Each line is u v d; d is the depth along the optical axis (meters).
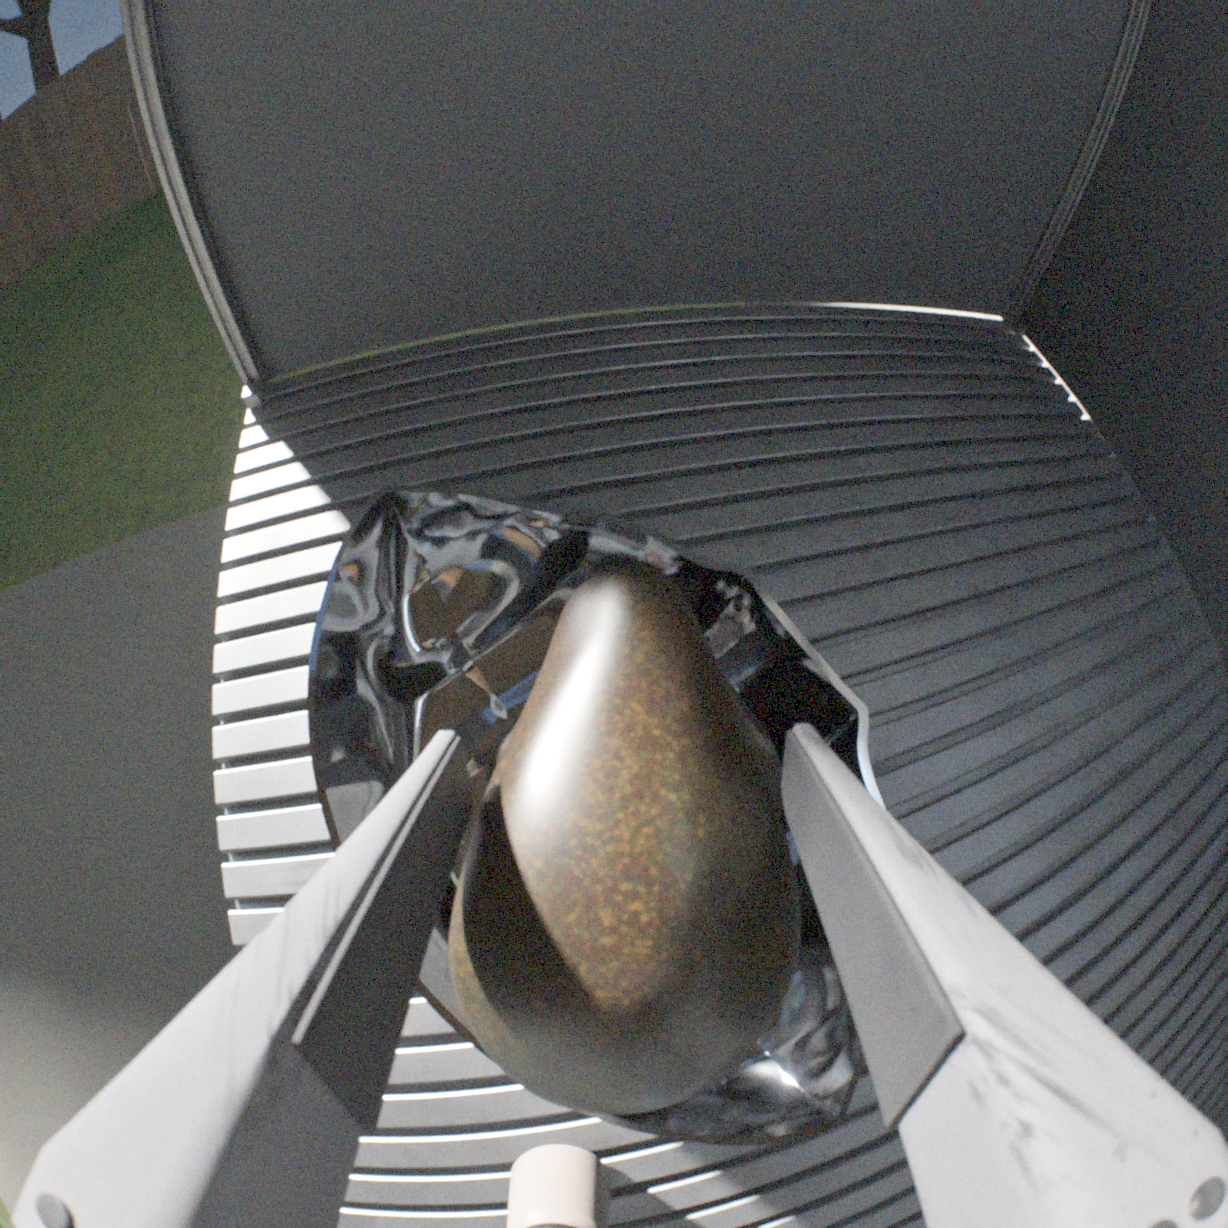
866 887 0.061
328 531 0.411
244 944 0.272
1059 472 0.498
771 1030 0.240
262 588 0.388
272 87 0.245
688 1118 0.192
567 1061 0.073
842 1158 0.231
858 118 0.374
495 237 0.440
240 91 0.234
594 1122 0.243
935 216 0.483
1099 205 0.403
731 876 0.085
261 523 0.415
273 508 0.419
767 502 0.443
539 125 0.352
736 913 0.083
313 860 0.304
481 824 0.097
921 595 0.413
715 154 0.405
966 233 0.505
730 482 0.449
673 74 0.328
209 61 0.197
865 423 0.504
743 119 0.374
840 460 0.470
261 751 0.332
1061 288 0.525
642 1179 0.223
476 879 0.089
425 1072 0.250
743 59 0.318
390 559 0.335
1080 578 0.435
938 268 0.554
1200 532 0.420
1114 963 0.274
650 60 0.314
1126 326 0.447
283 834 0.309
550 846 0.086
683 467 0.454
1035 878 0.324
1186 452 0.417
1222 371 0.331
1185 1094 0.185
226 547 0.400
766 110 0.367
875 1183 0.213
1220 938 0.263
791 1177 0.228
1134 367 0.458
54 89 1.346
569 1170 0.200
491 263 0.463
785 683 0.303
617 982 0.074
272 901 0.298
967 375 0.560
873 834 0.066
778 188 0.445
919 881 0.056
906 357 0.564
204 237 0.320
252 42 0.201
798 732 0.098
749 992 0.080
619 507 0.432
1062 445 0.520
